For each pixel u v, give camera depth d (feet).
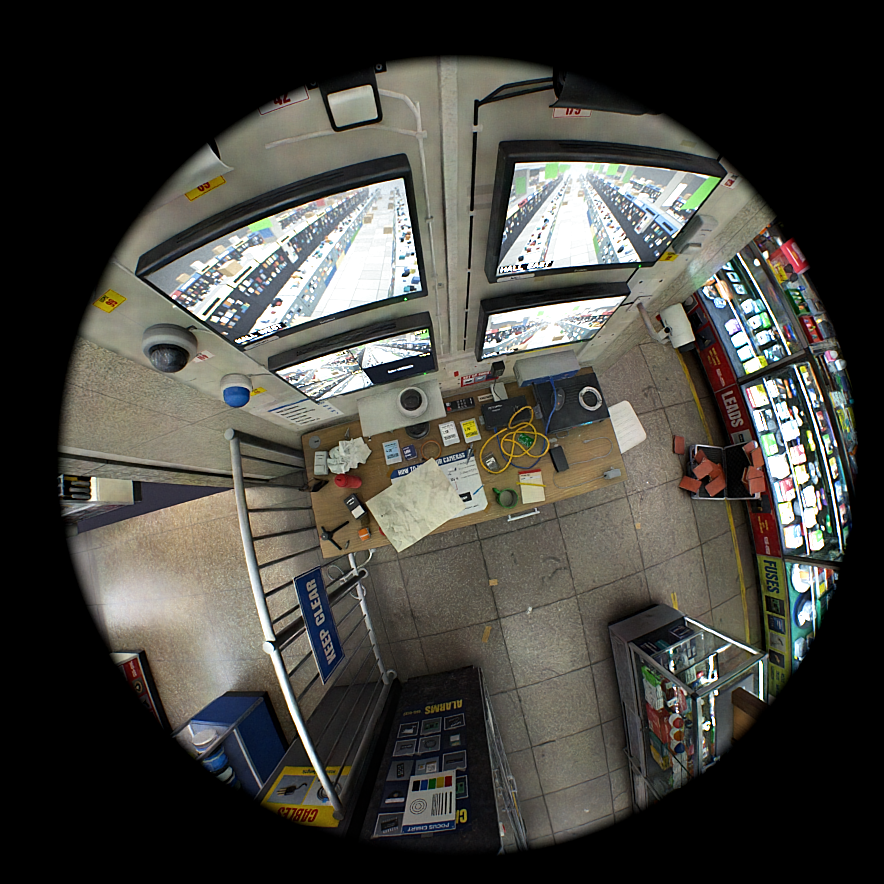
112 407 1.827
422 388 3.366
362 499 3.882
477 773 2.937
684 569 6.198
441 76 0.619
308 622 3.481
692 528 6.350
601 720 5.635
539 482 3.892
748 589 6.067
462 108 0.772
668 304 2.758
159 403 2.101
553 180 0.978
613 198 1.090
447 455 3.970
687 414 6.794
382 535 3.812
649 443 6.673
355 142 0.820
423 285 1.514
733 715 2.820
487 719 4.016
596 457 3.969
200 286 1.007
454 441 3.969
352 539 3.801
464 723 4.019
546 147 0.856
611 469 3.895
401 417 3.314
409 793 2.726
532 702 5.754
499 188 1.027
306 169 0.864
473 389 4.245
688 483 6.347
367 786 3.008
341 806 2.400
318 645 3.507
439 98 0.710
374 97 0.625
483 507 3.867
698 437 6.702
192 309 1.104
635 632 5.197
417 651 5.963
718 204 1.304
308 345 1.900
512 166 0.897
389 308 1.941
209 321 1.226
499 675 5.872
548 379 3.520
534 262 1.502
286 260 1.075
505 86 0.689
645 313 2.495
